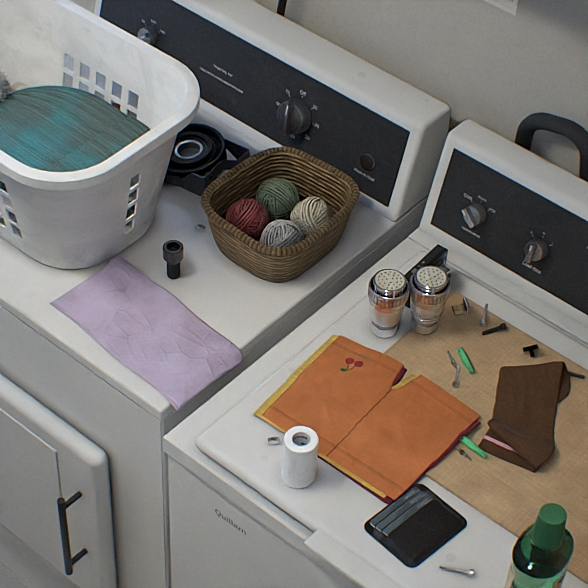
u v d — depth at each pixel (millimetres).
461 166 2250
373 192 2352
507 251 2249
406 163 2296
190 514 2118
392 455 1981
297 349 2154
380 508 1932
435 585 1854
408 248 2309
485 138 2242
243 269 2263
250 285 2240
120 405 2135
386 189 2334
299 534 1933
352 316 2168
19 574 2781
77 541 2417
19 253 2267
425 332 2135
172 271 2228
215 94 2491
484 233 2264
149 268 2256
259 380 2110
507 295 2248
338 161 2375
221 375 2118
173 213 2343
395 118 2281
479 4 2233
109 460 2258
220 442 1997
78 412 2240
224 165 2387
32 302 2197
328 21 2471
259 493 1973
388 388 2060
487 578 1864
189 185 2356
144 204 2236
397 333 2148
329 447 1989
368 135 2321
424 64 2377
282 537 1966
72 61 2602
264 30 2409
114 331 2160
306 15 2499
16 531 2573
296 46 2382
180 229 2318
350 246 2307
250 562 2075
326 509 1927
